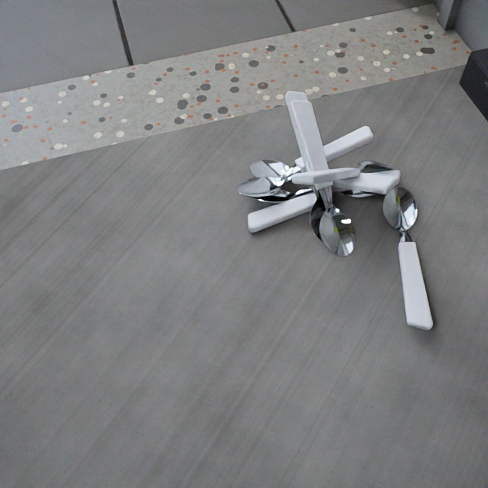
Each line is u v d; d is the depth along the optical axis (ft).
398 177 1.685
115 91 2.063
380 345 1.483
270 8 2.329
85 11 2.346
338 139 1.786
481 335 1.493
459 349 1.472
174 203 1.765
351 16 2.287
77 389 1.434
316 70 2.105
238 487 1.295
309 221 1.714
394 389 1.416
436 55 2.138
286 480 1.301
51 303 1.575
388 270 1.611
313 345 1.487
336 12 2.304
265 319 1.533
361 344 1.486
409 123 1.939
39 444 1.359
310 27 2.252
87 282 1.610
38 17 2.329
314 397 1.409
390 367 1.448
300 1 2.352
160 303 1.567
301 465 1.319
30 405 1.413
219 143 1.905
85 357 1.482
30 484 1.308
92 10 2.349
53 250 1.675
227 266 1.630
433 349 1.473
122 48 2.203
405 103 1.995
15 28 2.290
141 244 1.680
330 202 1.661
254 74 2.100
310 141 1.641
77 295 1.587
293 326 1.519
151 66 2.138
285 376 1.441
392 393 1.410
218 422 1.379
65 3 2.381
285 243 1.671
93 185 1.813
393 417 1.377
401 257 1.581
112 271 1.629
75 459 1.337
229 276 1.611
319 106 1.996
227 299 1.570
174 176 1.827
